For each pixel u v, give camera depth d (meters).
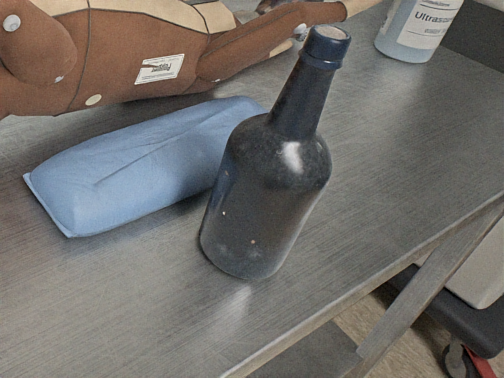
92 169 0.481
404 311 0.945
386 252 0.477
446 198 0.543
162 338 0.393
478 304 1.201
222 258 0.436
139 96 0.574
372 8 1.540
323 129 0.628
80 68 0.484
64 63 0.466
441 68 0.776
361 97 0.694
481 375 1.175
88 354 0.379
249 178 0.385
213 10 0.607
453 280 1.234
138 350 0.384
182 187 0.492
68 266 0.440
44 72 0.462
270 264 0.425
